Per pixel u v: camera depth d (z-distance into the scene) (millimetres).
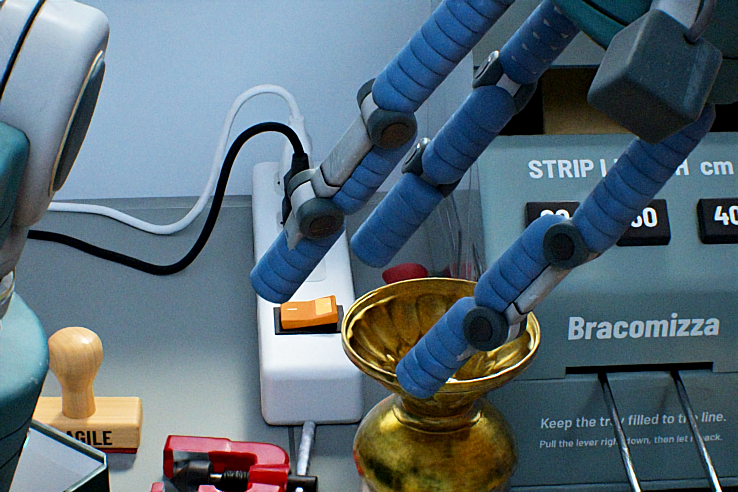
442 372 642
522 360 844
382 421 885
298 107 1268
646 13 499
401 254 1194
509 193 933
